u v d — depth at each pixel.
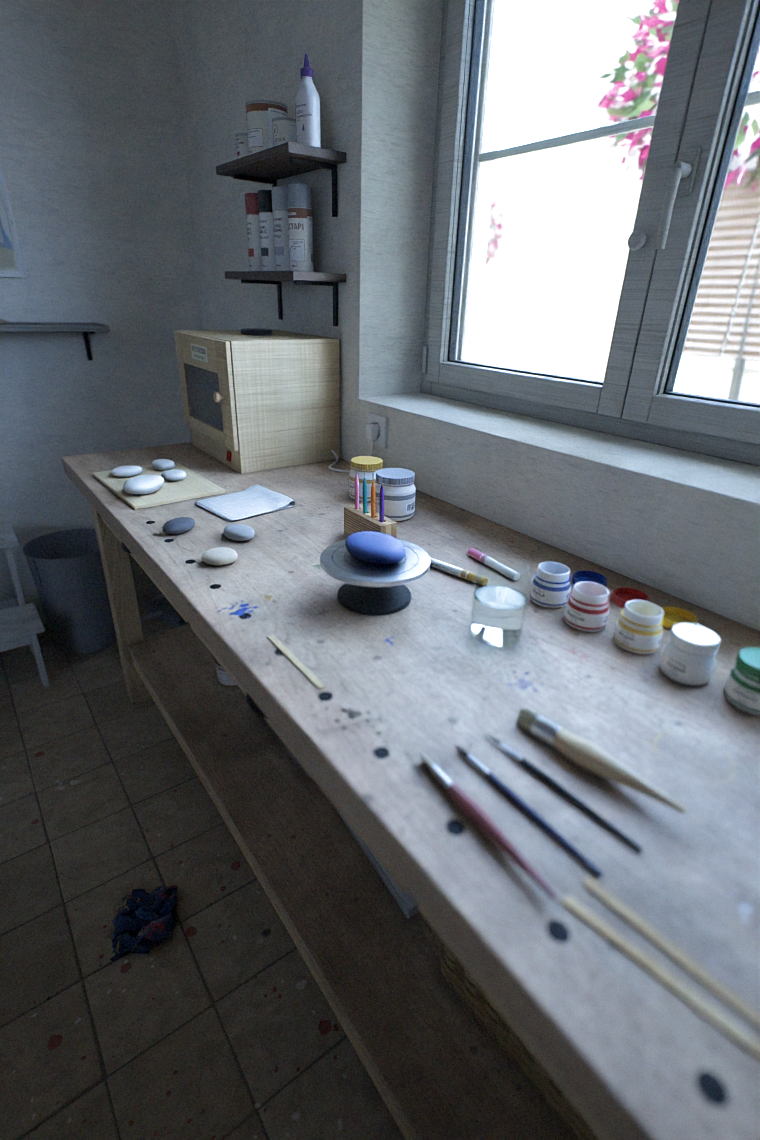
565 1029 0.412
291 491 1.472
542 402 1.389
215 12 1.775
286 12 1.505
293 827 1.290
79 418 2.277
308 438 1.682
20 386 2.130
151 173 2.134
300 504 1.385
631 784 0.593
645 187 1.097
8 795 1.665
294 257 1.553
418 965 1.038
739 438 1.064
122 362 2.294
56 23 1.859
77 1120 1.039
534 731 0.671
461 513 1.359
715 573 0.949
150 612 2.588
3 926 1.335
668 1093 0.383
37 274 2.044
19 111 1.877
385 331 1.613
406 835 0.550
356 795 0.596
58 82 1.907
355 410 1.666
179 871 1.461
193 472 1.566
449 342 1.630
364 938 1.077
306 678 0.766
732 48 0.950
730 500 0.905
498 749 0.657
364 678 0.769
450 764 0.634
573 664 0.812
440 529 1.263
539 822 0.563
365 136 1.391
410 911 1.109
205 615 0.906
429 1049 0.927
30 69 1.860
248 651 0.819
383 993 0.996
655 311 1.132
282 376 1.567
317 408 1.664
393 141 1.435
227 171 1.616
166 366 2.394
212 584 1.000
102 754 1.813
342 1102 1.065
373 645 0.841
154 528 1.223
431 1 1.372
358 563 0.919
